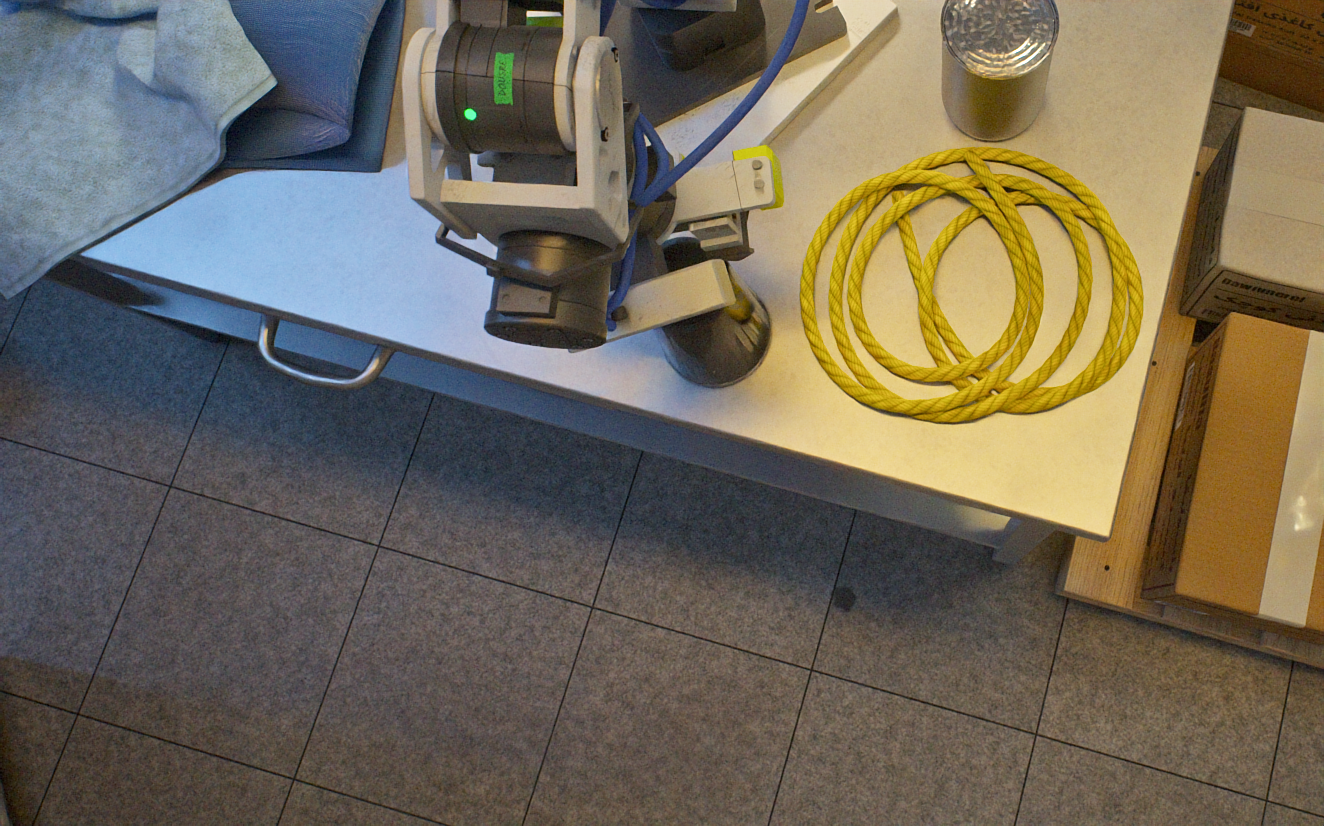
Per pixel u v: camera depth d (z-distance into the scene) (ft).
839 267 2.890
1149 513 5.124
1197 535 4.344
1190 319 5.312
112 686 5.407
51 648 5.446
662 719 5.359
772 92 2.982
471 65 1.723
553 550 5.528
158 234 2.951
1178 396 5.237
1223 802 5.265
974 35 2.659
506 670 5.410
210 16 2.835
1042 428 2.829
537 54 1.728
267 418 5.674
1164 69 3.030
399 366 4.987
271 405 5.688
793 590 5.480
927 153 2.984
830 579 5.490
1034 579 5.483
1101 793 5.277
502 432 5.651
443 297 2.910
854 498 4.853
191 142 2.960
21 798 5.304
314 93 2.912
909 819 5.258
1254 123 4.729
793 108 2.972
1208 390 4.571
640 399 2.851
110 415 5.683
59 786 5.314
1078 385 2.788
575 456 5.624
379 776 5.313
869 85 3.026
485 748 5.336
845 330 2.859
